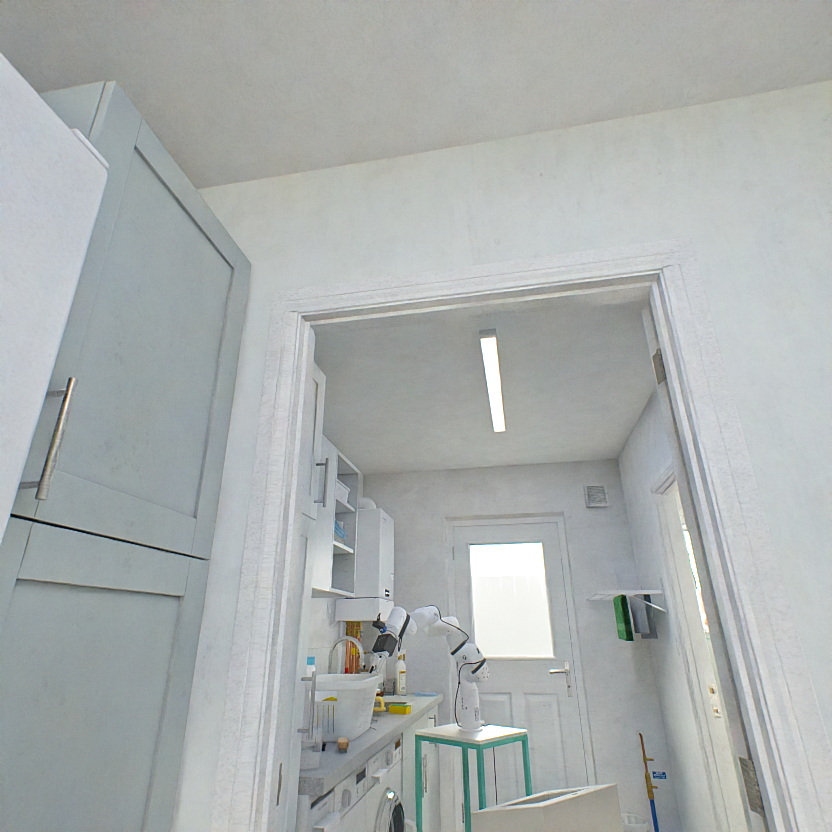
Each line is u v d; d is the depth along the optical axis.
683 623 2.768
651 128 1.340
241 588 1.067
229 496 1.167
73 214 0.656
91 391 0.821
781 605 0.885
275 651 1.044
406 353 2.489
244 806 0.925
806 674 0.844
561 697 3.578
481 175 1.387
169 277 1.039
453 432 3.463
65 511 0.748
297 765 1.478
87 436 0.806
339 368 2.621
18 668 0.672
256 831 0.926
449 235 1.331
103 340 0.855
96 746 0.781
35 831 0.681
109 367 0.862
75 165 0.667
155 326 0.985
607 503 3.835
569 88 1.296
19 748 0.667
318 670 3.070
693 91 1.310
